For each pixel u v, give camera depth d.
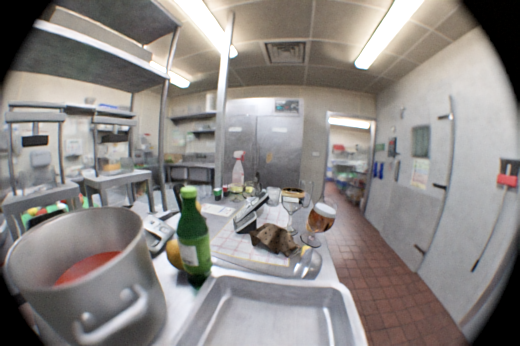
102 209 0.220
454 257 0.542
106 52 0.231
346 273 1.265
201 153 3.342
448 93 0.635
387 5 0.447
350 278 1.185
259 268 0.339
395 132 1.760
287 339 0.162
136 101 2.371
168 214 0.639
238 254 0.405
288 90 2.693
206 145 3.306
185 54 1.552
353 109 2.454
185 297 0.237
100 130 1.658
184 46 1.369
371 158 2.549
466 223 0.503
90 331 0.053
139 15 0.315
